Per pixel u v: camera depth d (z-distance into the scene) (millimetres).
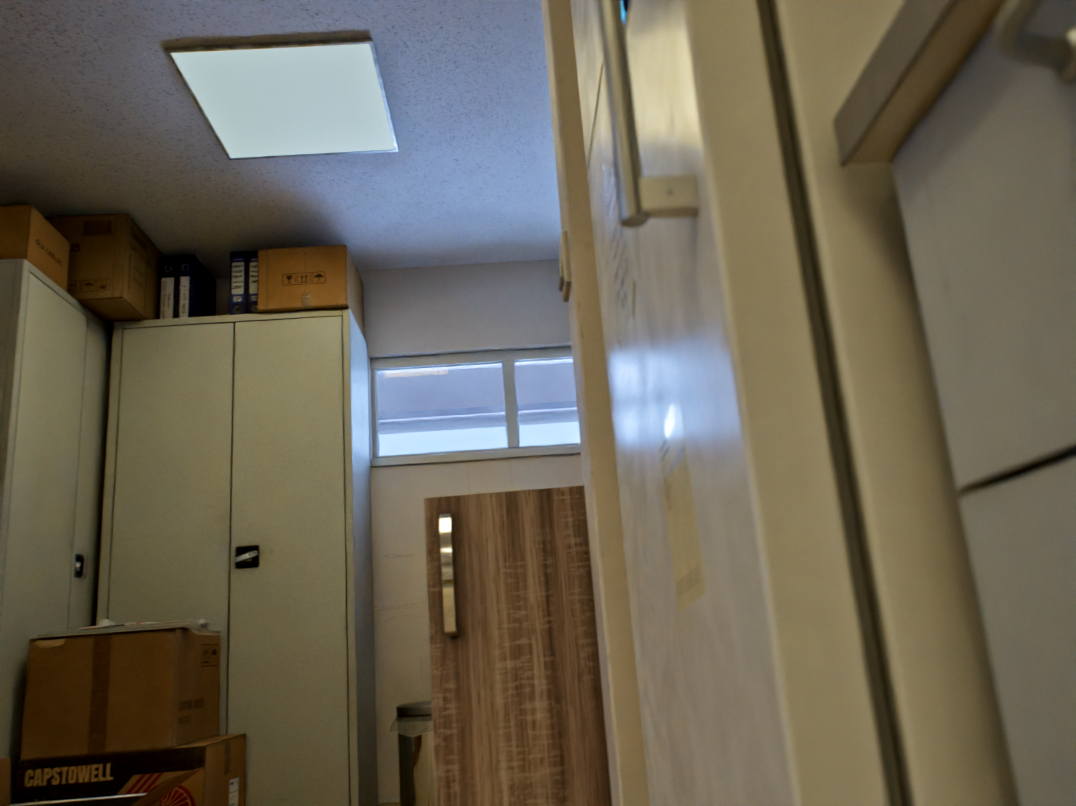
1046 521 403
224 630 3239
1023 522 421
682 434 701
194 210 3525
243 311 3666
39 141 3015
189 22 2522
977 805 475
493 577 1340
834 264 557
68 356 3231
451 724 1288
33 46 2569
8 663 2725
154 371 3494
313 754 3133
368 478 3791
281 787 3102
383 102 2926
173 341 3529
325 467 3408
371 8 2522
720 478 590
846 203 569
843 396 538
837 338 546
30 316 2985
